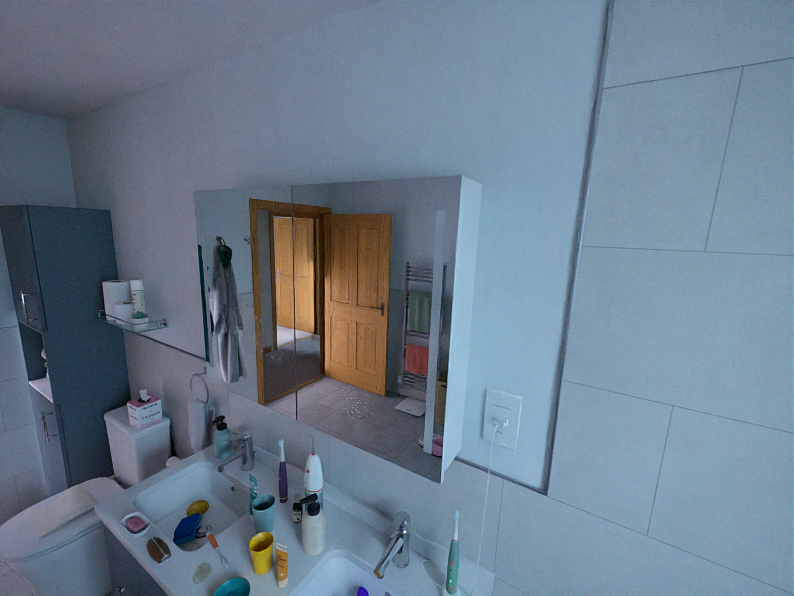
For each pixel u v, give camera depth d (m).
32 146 1.937
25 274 1.731
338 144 1.012
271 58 1.103
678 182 0.618
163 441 1.792
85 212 1.800
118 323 1.698
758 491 0.621
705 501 0.664
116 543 1.157
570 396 0.765
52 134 1.998
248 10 0.940
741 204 0.580
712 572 0.675
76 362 1.848
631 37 0.624
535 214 0.757
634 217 0.659
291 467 1.319
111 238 1.908
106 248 1.894
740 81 0.561
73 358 1.835
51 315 1.740
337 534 1.101
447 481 0.969
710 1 0.566
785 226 0.557
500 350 0.843
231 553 1.025
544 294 0.771
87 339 1.875
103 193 1.901
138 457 1.708
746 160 0.570
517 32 0.726
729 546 0.655
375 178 0.962
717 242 0.602
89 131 1.881
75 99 1.680
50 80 1.464
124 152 1.707
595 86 0.669
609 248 0.687
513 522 0.881
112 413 1.849
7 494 2.027
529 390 0.819
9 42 1.163
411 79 0.865
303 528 1.019
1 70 1.385
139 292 1.670
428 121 0.857
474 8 0.764
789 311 0.569
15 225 1.699
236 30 1.037
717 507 0.656
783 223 0.558
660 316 0.660
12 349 1.966
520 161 0.758
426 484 1.010
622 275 0.682
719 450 0.642
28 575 1.465
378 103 0.923
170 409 1.828
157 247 1.670
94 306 1.882
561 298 0.754
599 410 0.739
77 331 1.835
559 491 0.808
